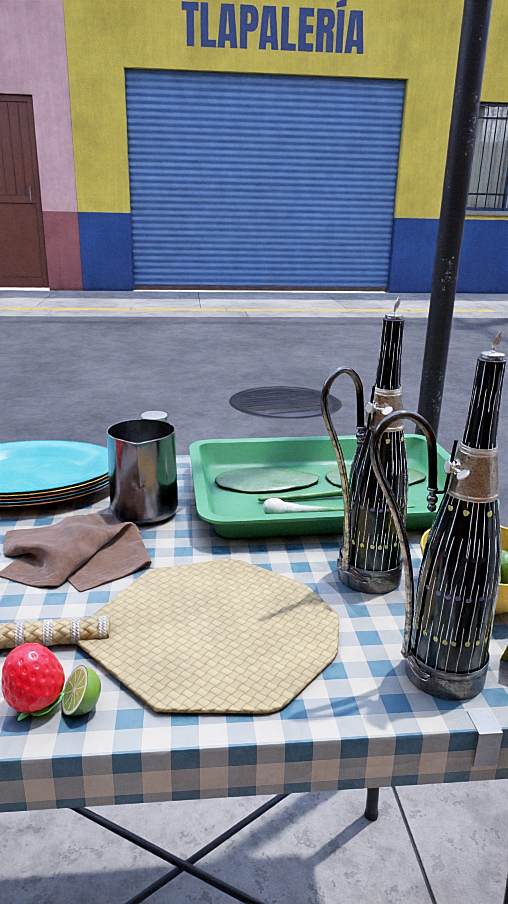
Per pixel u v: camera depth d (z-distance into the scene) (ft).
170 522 2.873
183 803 4.554
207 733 1.766
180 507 3.009
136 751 1.704
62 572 2.403
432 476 1.744
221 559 2.595
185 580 2.405
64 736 1.745
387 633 2.183
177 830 4.362
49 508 2.972
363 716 1.835
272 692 1.884
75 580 2.421
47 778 1.694
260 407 12.872
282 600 2.311
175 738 1.747
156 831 4.352
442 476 3.254
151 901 3.925
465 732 1.791
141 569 2.515
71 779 1.703
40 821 4.402
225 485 3.170
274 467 3.378
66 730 1.765
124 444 2.691
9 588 2.378
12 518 2.875
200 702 1.836
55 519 2.875
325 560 2.605
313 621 2.205
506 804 4.603
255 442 3.444
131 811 4.487
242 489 3.139
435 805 4.583
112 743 1.727
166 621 2.173
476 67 3.389
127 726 1.782
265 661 2.007
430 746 1.790
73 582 2.409
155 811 4.491
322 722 1.811
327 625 2.187
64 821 4.406
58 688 1.791
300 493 3.149
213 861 4.166
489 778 1.852
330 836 4.345
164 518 2.847
